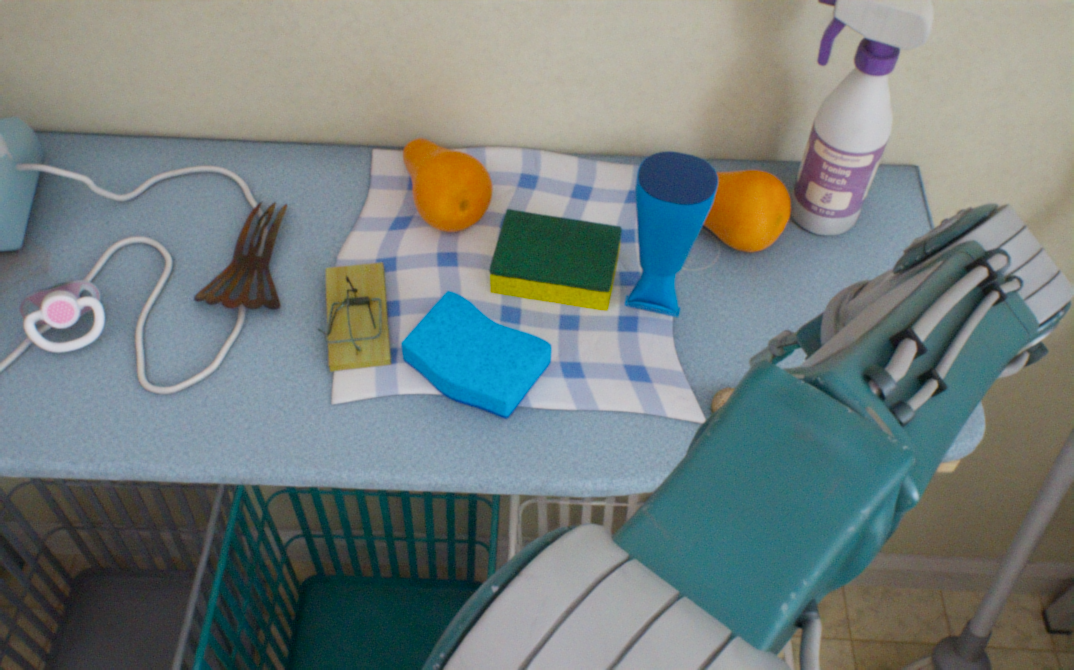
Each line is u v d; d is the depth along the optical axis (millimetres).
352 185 966
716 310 885
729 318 881
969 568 1646
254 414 816
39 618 1552
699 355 857
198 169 968
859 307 608
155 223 933
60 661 1607
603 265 869
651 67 923
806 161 898
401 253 915
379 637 1634
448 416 817
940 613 1680
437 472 788
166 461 790
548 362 836
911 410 385
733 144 990
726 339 867
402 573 1701
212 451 795
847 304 615
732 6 872
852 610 1679
